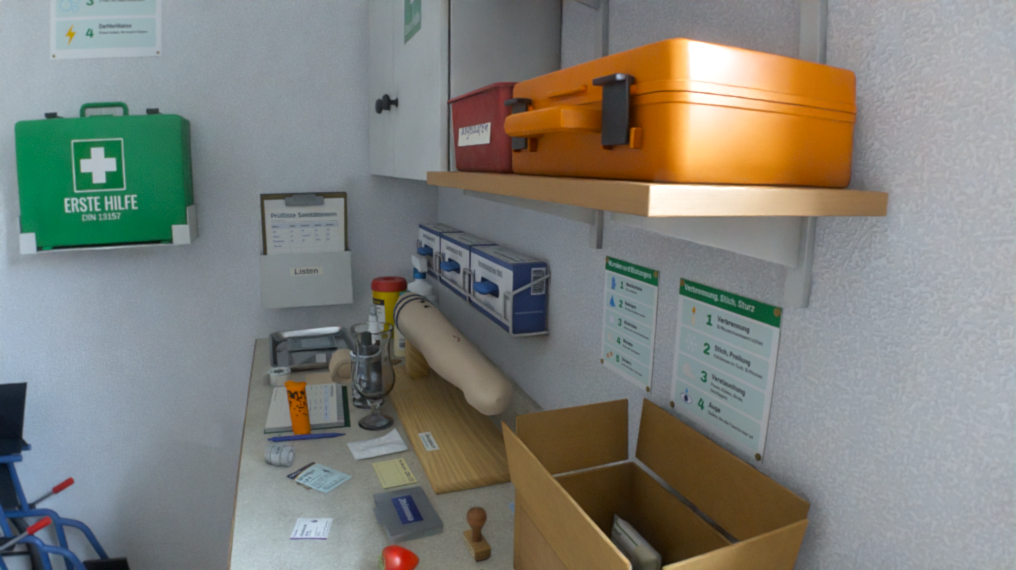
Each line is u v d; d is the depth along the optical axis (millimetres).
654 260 737
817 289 498
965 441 367
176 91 1449
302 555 715
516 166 583
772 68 374
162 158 1336
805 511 479
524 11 903
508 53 907
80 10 1318
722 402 624
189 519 1666
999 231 340
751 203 362
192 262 1546
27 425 1454
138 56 1395
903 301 416
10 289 1383
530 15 907
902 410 419
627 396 815
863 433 455
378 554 725
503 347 1287
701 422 659
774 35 519
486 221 1346
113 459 1557
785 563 468
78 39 1331
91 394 1507
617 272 819
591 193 398
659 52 357
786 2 499
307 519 793
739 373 597
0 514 1243
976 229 356
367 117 1637
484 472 905
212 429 1646
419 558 720
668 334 718
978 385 358
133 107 1418
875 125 428
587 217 849
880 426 439
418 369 1303
